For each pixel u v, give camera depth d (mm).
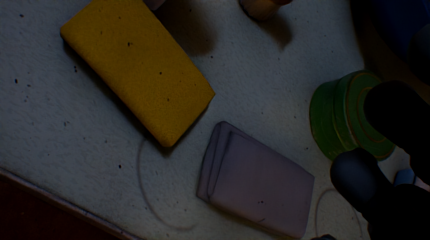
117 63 229
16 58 217
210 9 308
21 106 214
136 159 248
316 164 348
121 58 231
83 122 232
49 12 233
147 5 269
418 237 100
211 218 272
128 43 236
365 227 372
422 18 345
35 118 217
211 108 290
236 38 319
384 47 458
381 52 451
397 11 366
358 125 326
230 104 302
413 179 396
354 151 122
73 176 223
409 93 107
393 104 107
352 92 331
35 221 863
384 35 418
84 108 234
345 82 332
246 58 322
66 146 224
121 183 239
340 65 398
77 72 236
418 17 348
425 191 112
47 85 224
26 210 856
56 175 218
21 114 213
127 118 249
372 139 333
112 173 237
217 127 285
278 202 285
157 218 248
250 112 313
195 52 291
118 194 236
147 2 266
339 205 356
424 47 88
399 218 104
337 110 325
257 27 336
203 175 269
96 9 229
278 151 323
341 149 337
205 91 264
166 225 251
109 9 233
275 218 280
